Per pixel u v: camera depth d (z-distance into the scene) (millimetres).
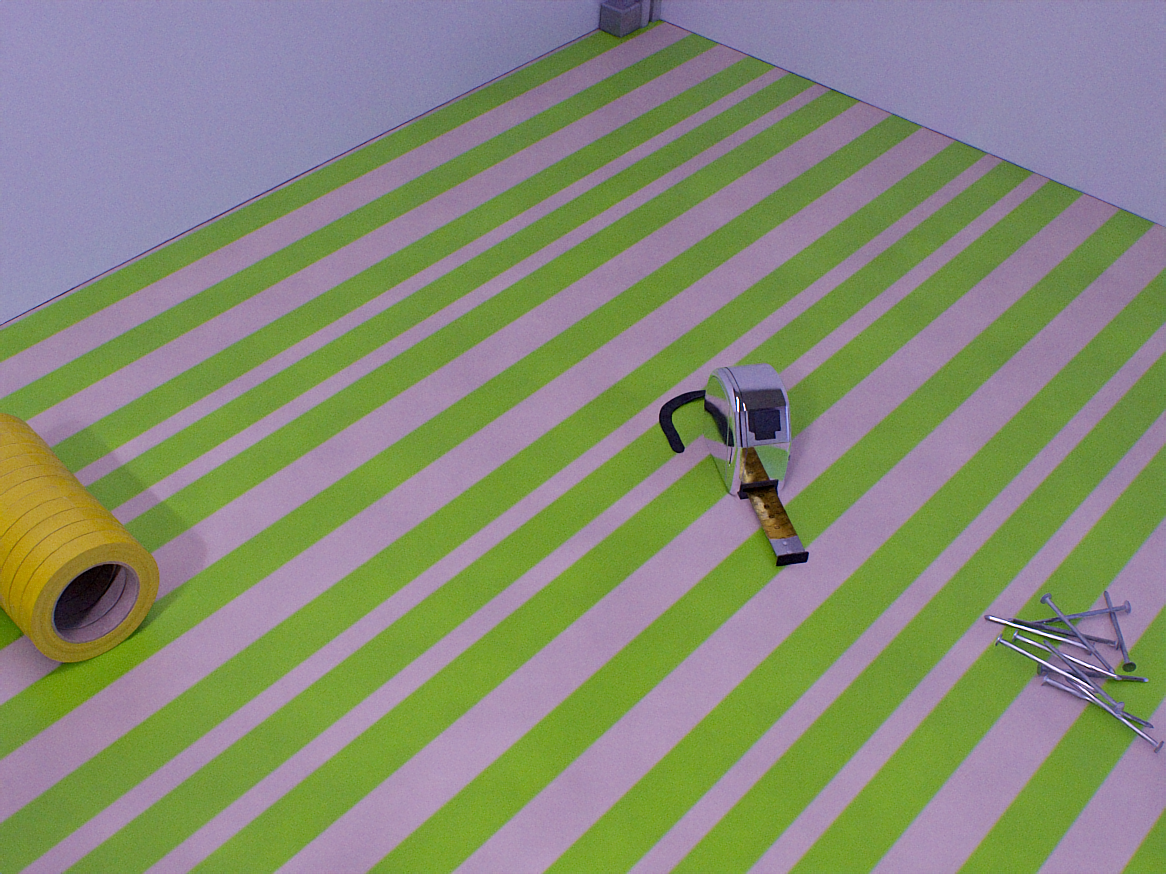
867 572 974
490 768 846
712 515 1006
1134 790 855
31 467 895
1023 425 1092
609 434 1062
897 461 1056
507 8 1405
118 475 1006
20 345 1103
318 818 815
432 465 1029
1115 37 1254
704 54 1495
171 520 978
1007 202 1318
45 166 1089
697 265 1222
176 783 827
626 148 1352
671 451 1052
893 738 875
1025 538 1005
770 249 1244
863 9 1394
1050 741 879
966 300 1205
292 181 1285
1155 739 883
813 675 908
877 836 824
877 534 1001
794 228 1269
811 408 1094
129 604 890
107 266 1174
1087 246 1273
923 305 1196
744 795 840
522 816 823
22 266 1112
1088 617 954
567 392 1094
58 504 870
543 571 961
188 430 1043
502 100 1406
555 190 1295
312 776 835
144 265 1185
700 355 1134
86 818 807
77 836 798
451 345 1128
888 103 1422
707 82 1452
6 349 1099
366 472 1021
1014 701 900
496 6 1392
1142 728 889
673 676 902
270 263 1195
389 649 906
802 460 1052
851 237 1264
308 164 1295
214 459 1023
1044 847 824
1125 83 1267
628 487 1023
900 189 1325
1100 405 1114
